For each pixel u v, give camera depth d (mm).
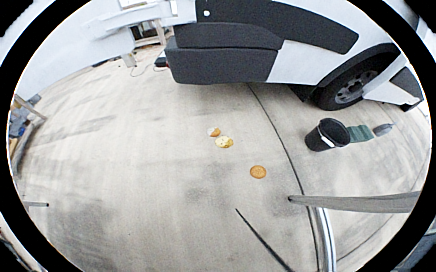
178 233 446
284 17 210
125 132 760
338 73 442
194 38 276
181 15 198
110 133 754
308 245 385
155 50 1874
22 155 555
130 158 655
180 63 376
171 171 624
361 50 275
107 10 130
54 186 480
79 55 226
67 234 312
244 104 916
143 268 307
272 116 853
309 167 637
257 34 276
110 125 797
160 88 1043
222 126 793
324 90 641
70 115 886
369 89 382
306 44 312
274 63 422
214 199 549
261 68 424
